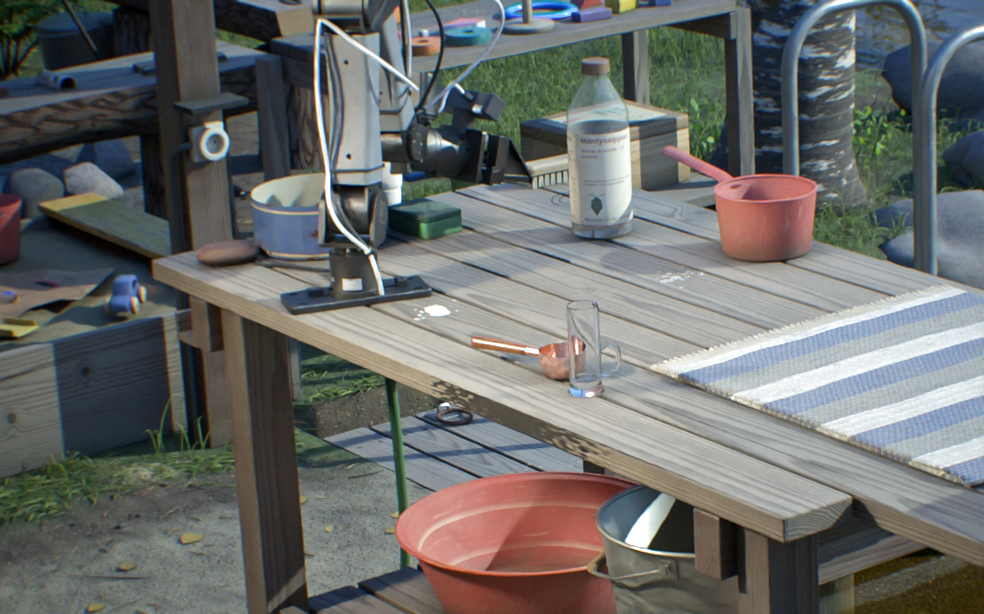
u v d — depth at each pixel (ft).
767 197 13.206
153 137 23.062
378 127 12.517
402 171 13.222
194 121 18.365
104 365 18.922
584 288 12.644
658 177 22.084
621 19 21.087
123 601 16.639
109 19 28.247
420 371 11.684
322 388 20.144
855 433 10.656
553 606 13.042
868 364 11.397
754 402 11.039
